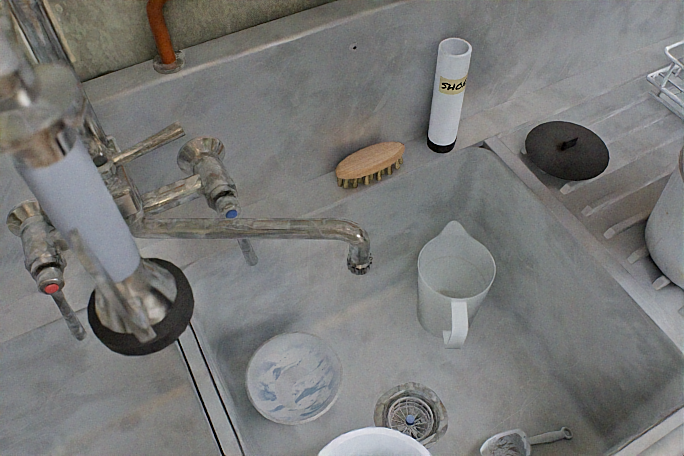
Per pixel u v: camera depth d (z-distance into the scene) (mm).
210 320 840
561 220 765
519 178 813
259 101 670
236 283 810
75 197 259
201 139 663
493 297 1009
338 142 790
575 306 799
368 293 1020
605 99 923
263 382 933
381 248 935
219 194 631
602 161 826
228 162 717
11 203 604
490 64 824
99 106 574
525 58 853
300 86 684
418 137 866
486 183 888
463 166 874
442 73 733
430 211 925
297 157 772
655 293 708
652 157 844
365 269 574
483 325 999
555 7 801
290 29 634
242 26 639
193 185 643
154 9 543
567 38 867
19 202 608
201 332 785
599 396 830
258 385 923
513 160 833
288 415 902
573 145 838
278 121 708
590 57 935
